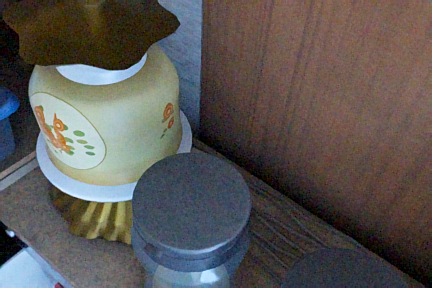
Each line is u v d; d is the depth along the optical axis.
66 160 0.373
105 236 0.438
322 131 0.436
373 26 0.338
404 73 0.345
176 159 0.302
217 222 0.271
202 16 0.454
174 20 0.337
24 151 0.657
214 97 0.516
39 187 0.483
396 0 0.317
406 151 0.386
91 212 0.434
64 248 0.437
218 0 0.424
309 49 0.388
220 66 0.477
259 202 0.486
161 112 0.357
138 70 0.348
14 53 0.904
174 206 0.277
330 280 0.250
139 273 0.424
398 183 0.413
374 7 0.329
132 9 0.327
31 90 0.355
